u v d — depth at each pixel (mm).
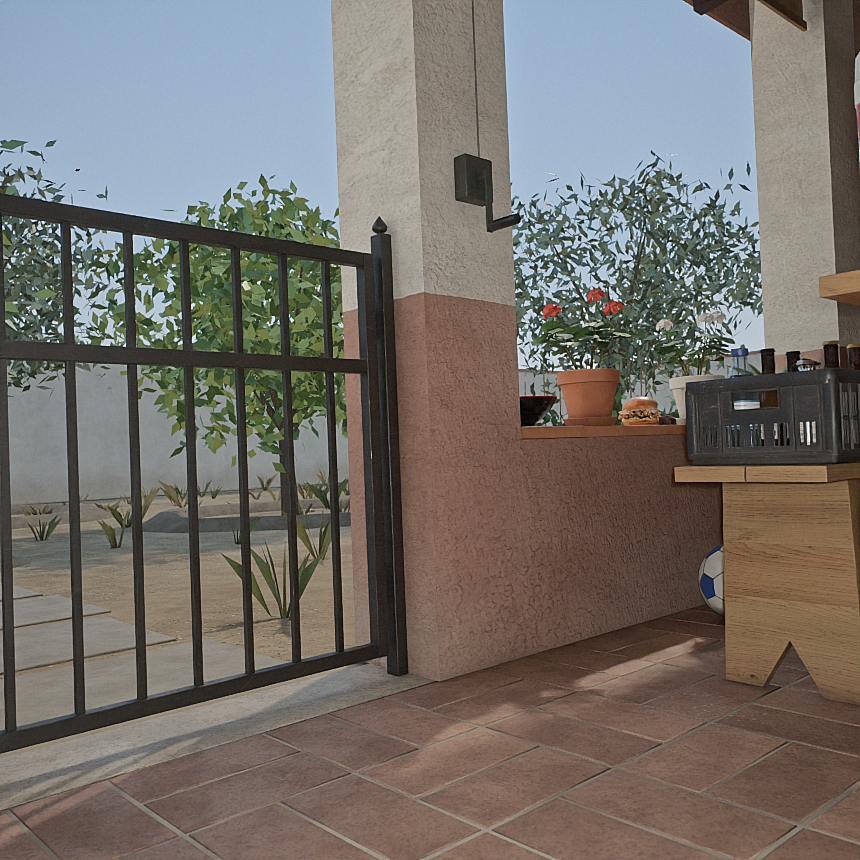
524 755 1368
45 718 1688
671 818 1120
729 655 1742
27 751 1504
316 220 5914
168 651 2232
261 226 6137
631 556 2315
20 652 2297
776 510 1664
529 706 1623
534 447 2063
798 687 1680
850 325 3394
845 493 1566
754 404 1666
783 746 1371
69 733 1403
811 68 3378
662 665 1882
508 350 2015
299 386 6296
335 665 1767
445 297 1881
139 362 1511
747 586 1711
